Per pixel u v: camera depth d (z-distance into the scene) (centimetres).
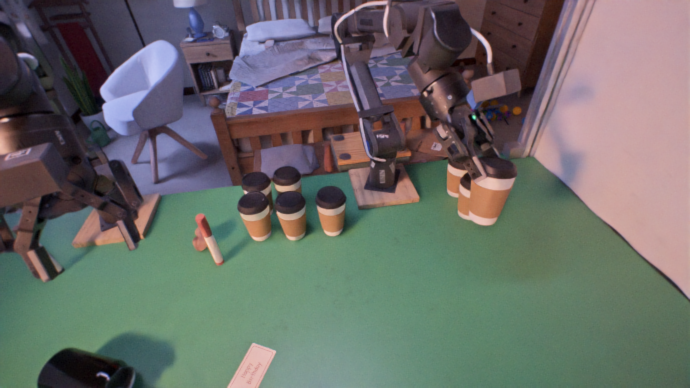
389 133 76.8
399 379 51.7
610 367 51.8
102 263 72.1
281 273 68.1
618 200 71.6
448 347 55.2
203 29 334.8
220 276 68.2
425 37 48.9
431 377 51.7
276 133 191.6
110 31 322.3
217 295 64.7
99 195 38.8
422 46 49.7
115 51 333.7
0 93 27.3
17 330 60.8
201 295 64.9
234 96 208.6
